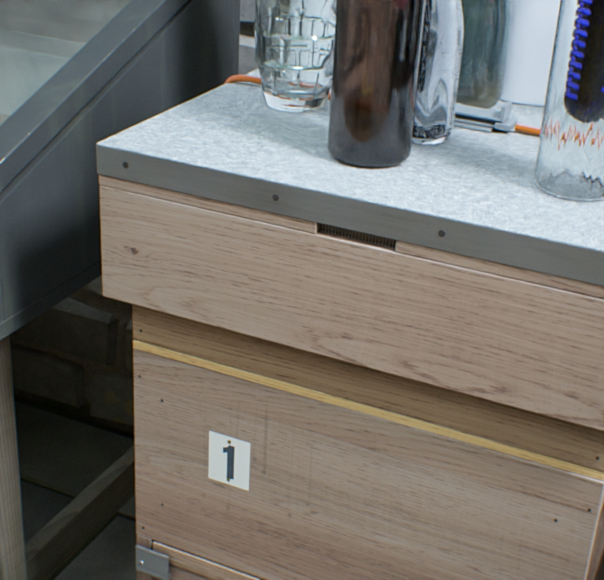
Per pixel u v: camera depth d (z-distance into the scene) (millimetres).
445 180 911
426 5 939
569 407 853
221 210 922
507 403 875
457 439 932
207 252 945
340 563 1040
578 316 821
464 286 852
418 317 880
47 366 2111
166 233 956
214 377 1020
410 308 880
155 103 1298
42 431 2075
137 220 964
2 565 1284
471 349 870
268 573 1085
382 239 876
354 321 907
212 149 952
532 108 1129
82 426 2098
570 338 830
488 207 859
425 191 884
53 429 2083
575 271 807
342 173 913
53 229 1161
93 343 2038
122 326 2017
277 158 940
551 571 941
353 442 980
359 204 863
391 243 888
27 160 1092
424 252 856
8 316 1121
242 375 1004
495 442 918
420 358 894
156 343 1035
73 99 1142
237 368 1006
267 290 933
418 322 882
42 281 1163
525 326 843
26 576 1338
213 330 1000
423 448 950
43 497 1890
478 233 829
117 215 971
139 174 943
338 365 955
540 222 836
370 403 956
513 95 1137
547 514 921
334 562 1043
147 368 1052
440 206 855
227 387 1018
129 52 1221
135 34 1224
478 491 942
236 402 1020
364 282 889
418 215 845
